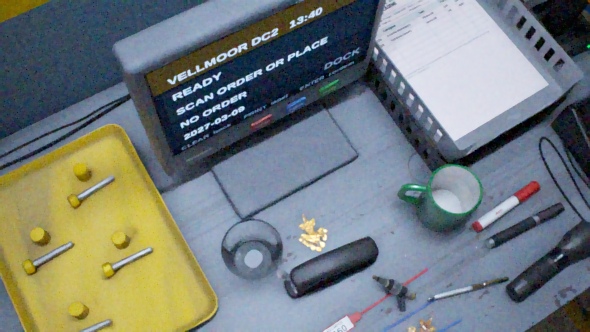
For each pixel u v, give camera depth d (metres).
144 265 0.945
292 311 0.931
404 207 1.002
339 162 1.011
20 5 0.807
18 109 0.985
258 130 1.026
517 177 1.031
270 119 0.939
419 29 1.053
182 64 0.690
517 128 1.062
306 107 1.046
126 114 1.045
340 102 1.071
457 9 1.073
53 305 0.916
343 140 1.026
